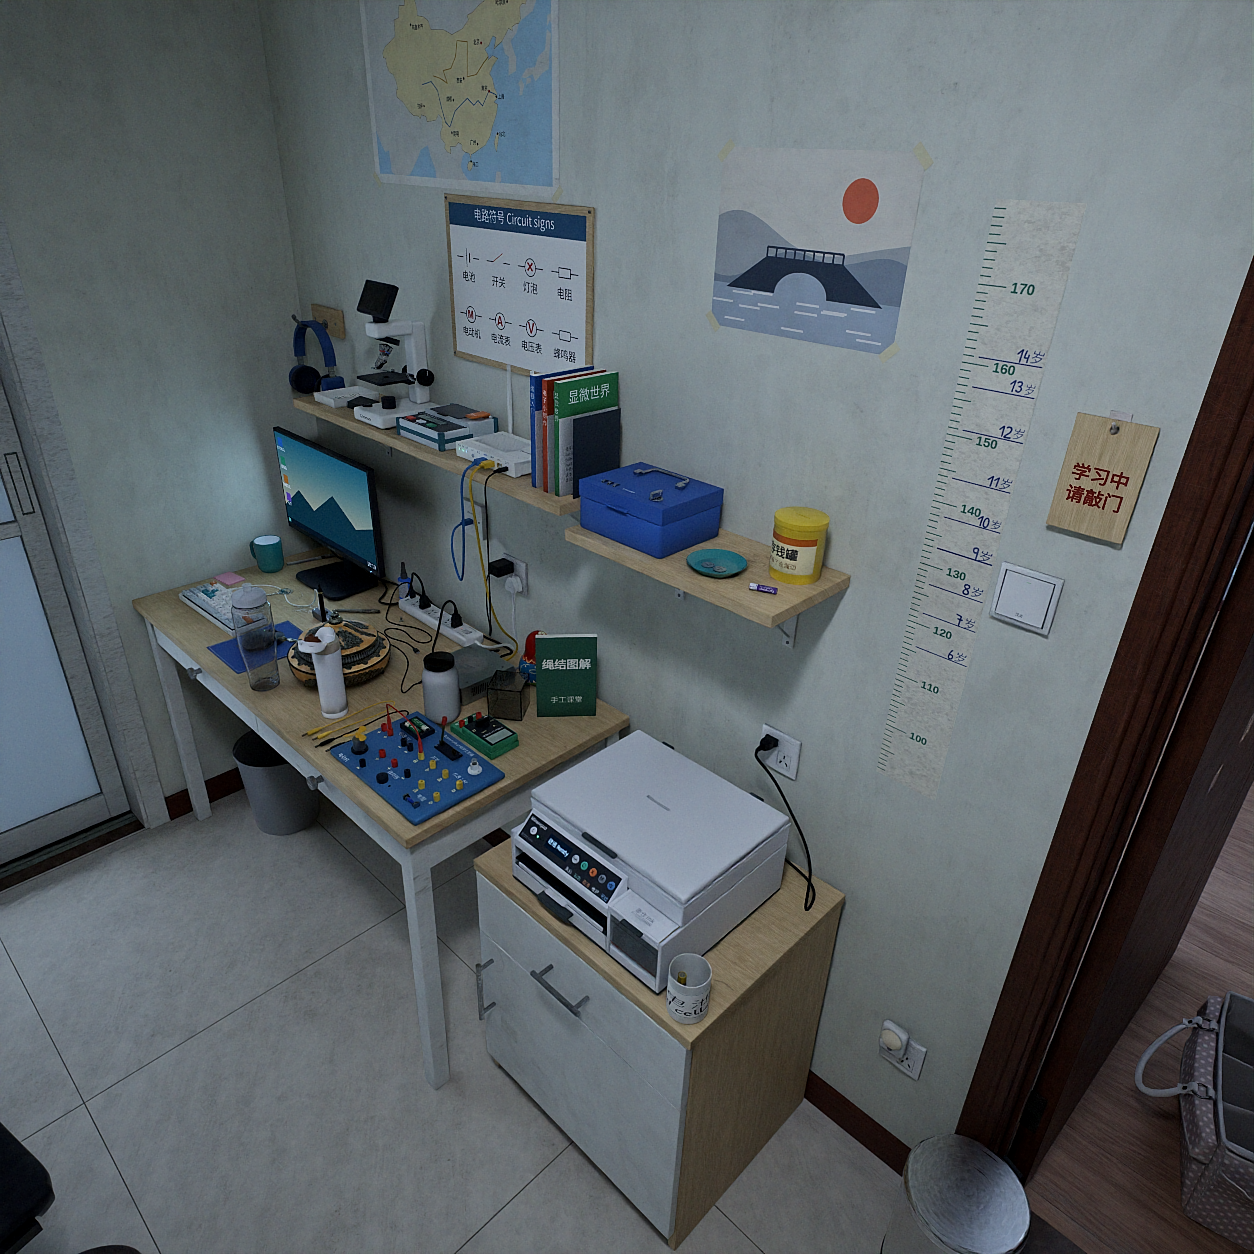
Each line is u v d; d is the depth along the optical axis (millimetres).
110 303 2117
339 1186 1774
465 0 1647
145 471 2305
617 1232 1715
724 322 1469
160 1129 1866
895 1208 1613
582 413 1610
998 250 1138
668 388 1602
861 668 1500
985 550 1278
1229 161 952
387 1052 2035
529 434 1922
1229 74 931
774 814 1583
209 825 2687
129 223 2088
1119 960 1514
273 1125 1879
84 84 1941
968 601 1322
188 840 2627
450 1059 2025
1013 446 1203
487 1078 1986
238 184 2225
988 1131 1616
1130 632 1158
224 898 2432
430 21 1728
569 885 1534
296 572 2557
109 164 2022
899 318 1259
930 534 1330
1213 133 954
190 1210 1729
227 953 2269
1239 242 968
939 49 1114
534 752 1829
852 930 1715
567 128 1574
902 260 1228
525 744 1853
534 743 1857
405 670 2099
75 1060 1999
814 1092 1939
